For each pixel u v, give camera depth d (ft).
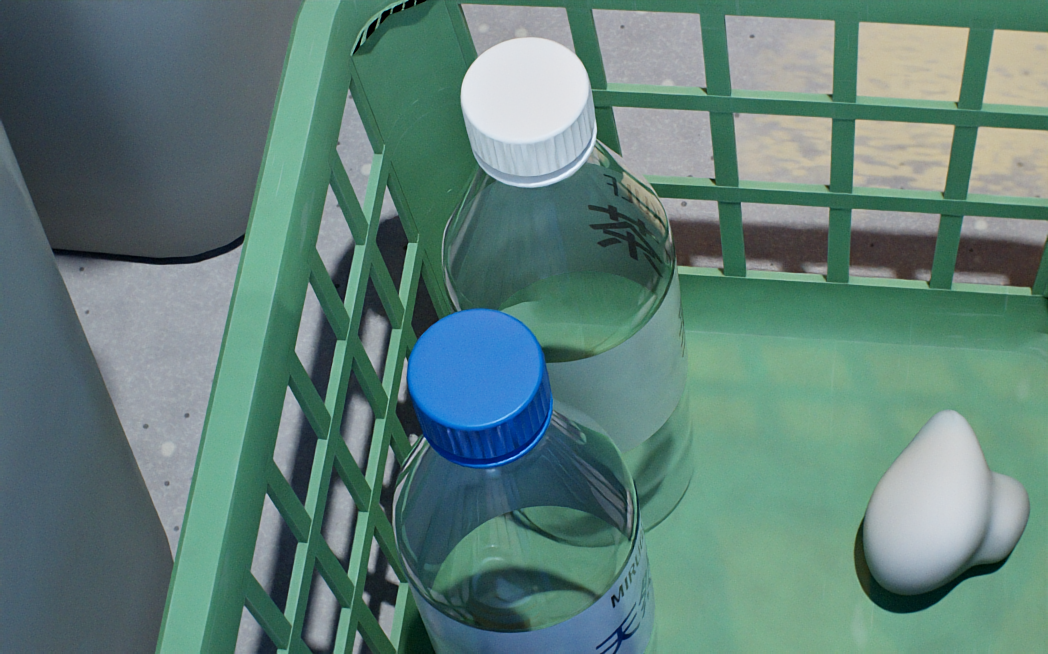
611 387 2.282
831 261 2.578
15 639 2.120
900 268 2.708
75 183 2.681
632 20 2.918
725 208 2.534
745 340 2.673
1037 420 2.582
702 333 2.683
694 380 2.656
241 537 2.053
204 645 1.977
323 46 2.254
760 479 2.589
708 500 2.585
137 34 2.416
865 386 2.628
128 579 2.430
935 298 2.600
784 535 2.554
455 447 1.928
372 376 2.383
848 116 2.385
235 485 2.044
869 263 2.716
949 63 2.830
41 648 2.192
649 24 2.912
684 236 2.762
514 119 2.027
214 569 2.006
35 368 2.089
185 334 2.778
